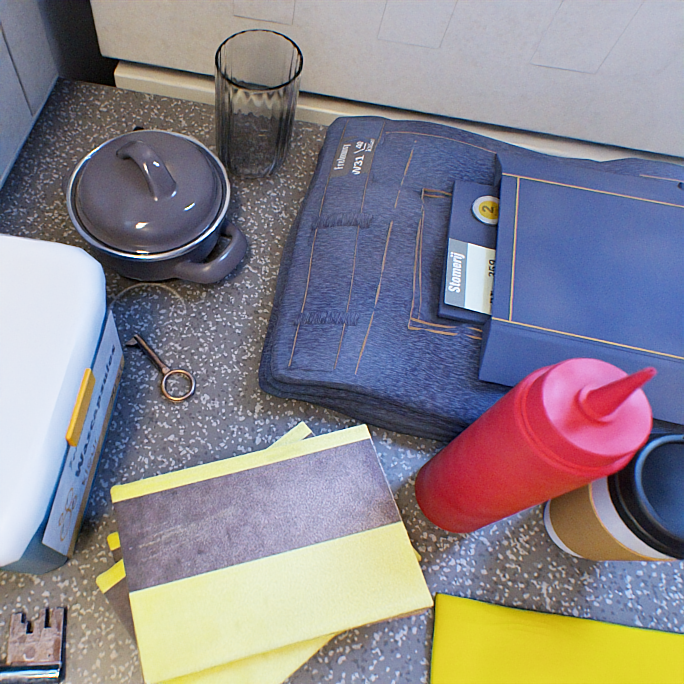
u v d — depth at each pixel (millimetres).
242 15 495
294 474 359
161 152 438
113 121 552
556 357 381
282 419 428
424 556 388
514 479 284
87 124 550
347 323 405
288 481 358
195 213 427
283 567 337
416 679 358
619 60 451
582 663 353
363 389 395
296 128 546
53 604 378
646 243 411
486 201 438
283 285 452
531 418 258
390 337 407
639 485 299
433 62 490
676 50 434
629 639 362
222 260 446
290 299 420
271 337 438
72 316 315
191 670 316
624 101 478
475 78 493
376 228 439
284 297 424
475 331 401
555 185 433
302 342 404
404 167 467
